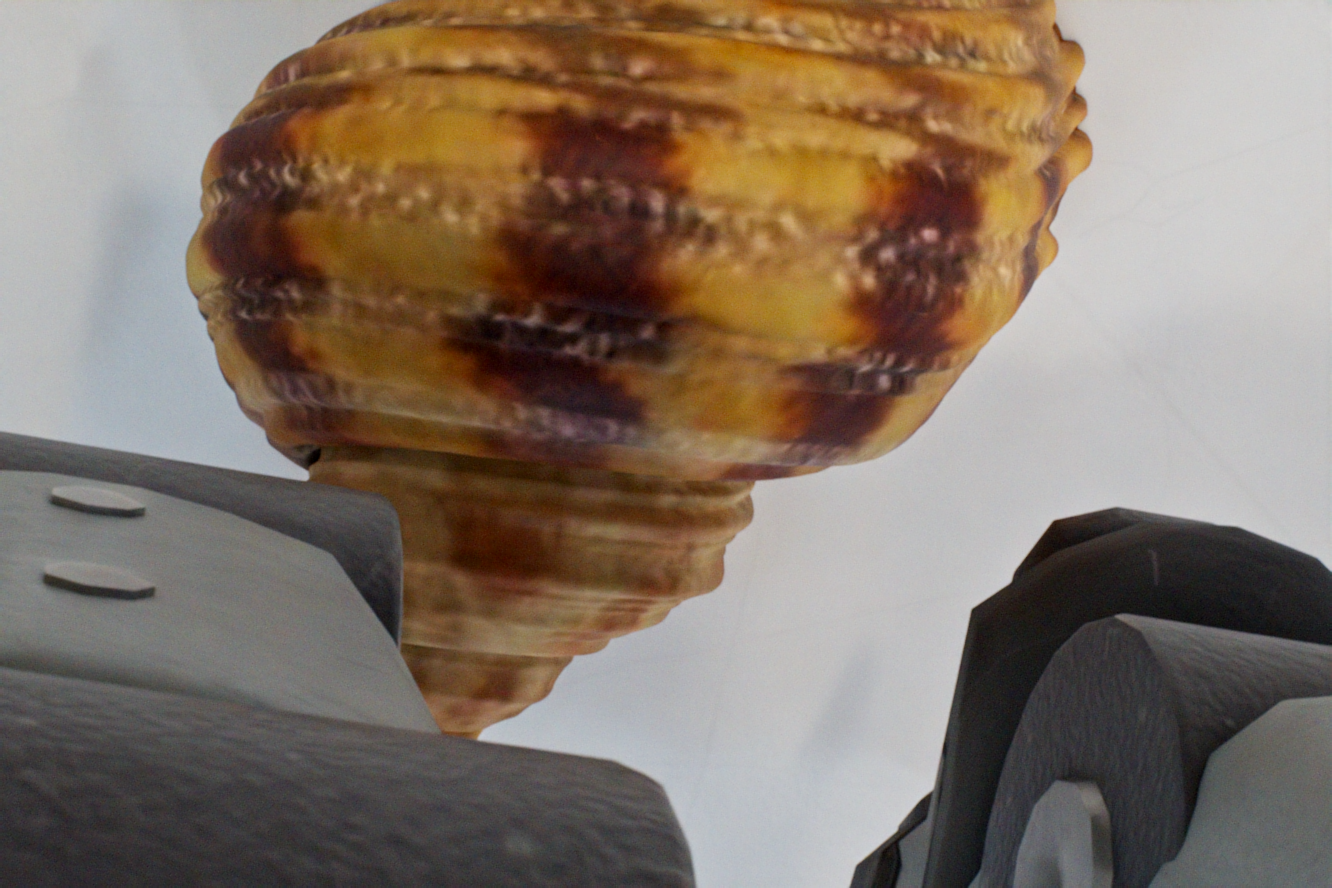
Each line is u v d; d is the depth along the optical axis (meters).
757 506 0.131
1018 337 0.127
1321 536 0.130
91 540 0.061
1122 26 0.122
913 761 0.135
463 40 0.103
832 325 0.104
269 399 0.110
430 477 0.109
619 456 0.107
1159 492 0.130
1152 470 0.129
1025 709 0.090
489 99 0.102
